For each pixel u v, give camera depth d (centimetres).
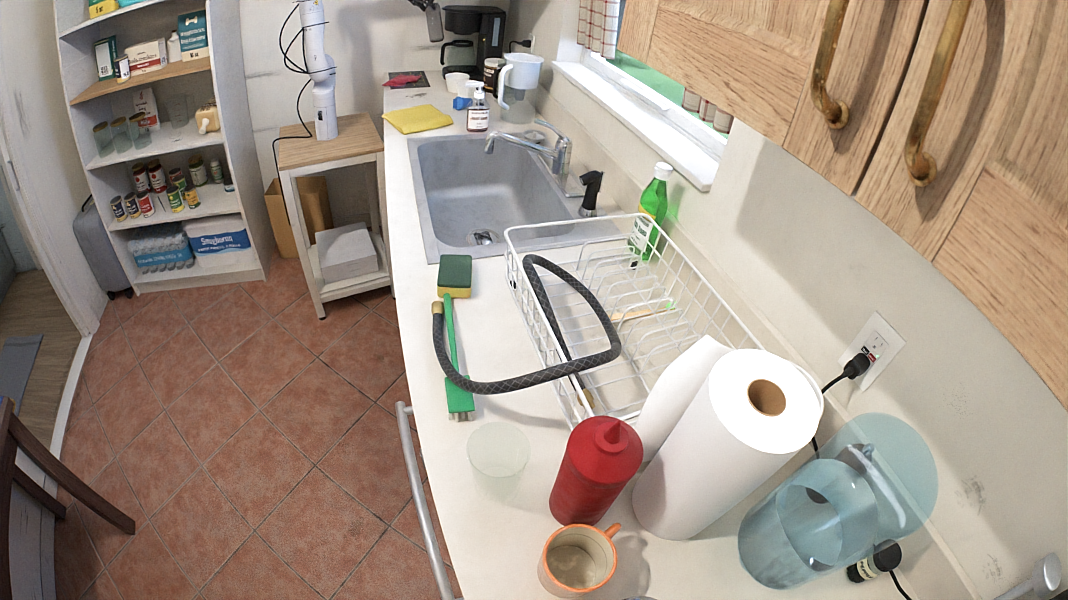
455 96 168.4
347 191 215.9
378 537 104.7
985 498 30.6
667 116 110.9
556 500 45.5
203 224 158.2
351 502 111.8
